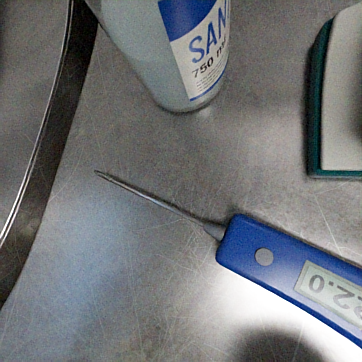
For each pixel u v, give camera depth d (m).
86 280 0.197
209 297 0.176
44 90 0.253
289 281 0.150
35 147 0.248
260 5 0.195
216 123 0.191
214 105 0.193
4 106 0.260
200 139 0.192
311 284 0.147
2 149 0.254
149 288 0.186
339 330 0.144
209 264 0.178
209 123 0.192
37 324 0.201
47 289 0.203
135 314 0.185
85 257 0.200
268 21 0.192
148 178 0.197
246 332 0.168
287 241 0.153
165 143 0.198
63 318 0.197
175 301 0.180
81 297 0.196
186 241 0.184
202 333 0.174
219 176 0.185
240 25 0.197
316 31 0.184
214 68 0.155
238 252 0.158
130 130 0.206
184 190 0.189
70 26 0.261
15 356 0.200
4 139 0.255
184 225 0.186
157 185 0.195
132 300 0.187
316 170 0.157
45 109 0.250
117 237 0.196
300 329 0.162
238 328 0.169
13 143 0.253
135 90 0.209
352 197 0.165
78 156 0.213
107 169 0.206
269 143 0.180
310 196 0.170
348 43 0.158
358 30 0.158
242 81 0.191
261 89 0.187
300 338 0.162
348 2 0.182
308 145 0.170
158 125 0.201
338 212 0.165
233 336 0.169
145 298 0.185
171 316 0.180
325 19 0.184
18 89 0.259
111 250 0.196
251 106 0.187
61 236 0.207
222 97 0.192
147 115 0.204
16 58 0.263
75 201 0.208
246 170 0.181
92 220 0.203
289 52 0.186
